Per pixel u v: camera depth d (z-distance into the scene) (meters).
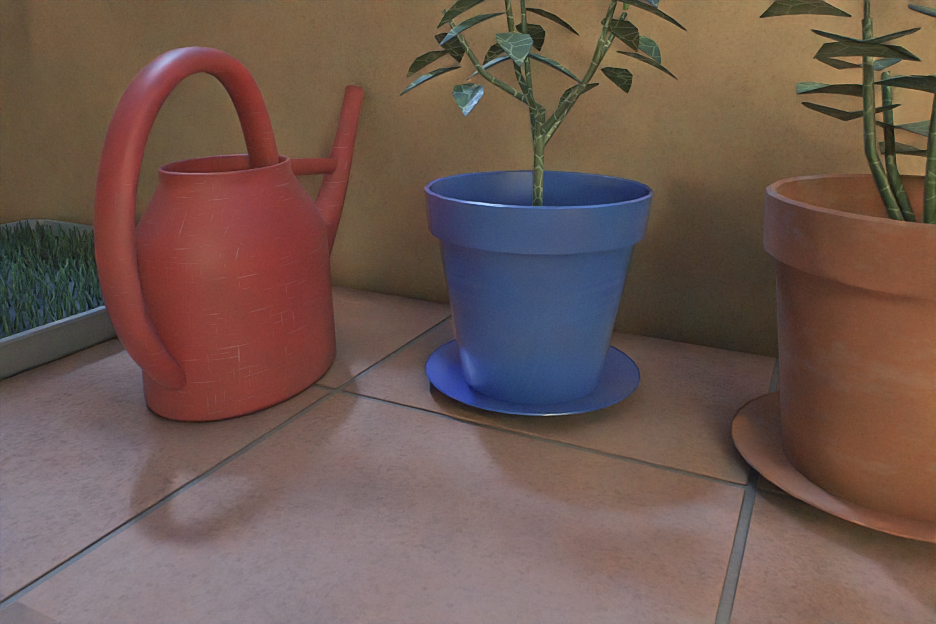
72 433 0.535
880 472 0.428
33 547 0.410
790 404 0.474
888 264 0.373
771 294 0.675
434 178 0.794
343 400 0.592
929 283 0.365
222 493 0.463
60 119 1.027
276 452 0.512
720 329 0.706
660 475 0.488
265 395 0.568
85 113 1.002
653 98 0.670
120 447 0.517
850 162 0.616
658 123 0.675
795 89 0.618
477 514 0.444
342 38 0.793
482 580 0.388
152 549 0.410
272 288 0.553
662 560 0.405
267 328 0.556
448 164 0.782
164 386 0.537
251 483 0.475
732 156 0.655
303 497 0.460
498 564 0.400
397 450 0.516
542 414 0.539
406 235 0.832
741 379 0.638
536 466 0.498
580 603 0.372
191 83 0.904
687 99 0.658
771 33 0.613
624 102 0.683
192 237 0.517
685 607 0.370
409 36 0.758
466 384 0.606
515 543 0.418
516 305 0.533
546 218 0.493
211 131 0.913
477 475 0.486
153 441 0.525
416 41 0.756
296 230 0.573
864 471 0.434
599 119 0.697
